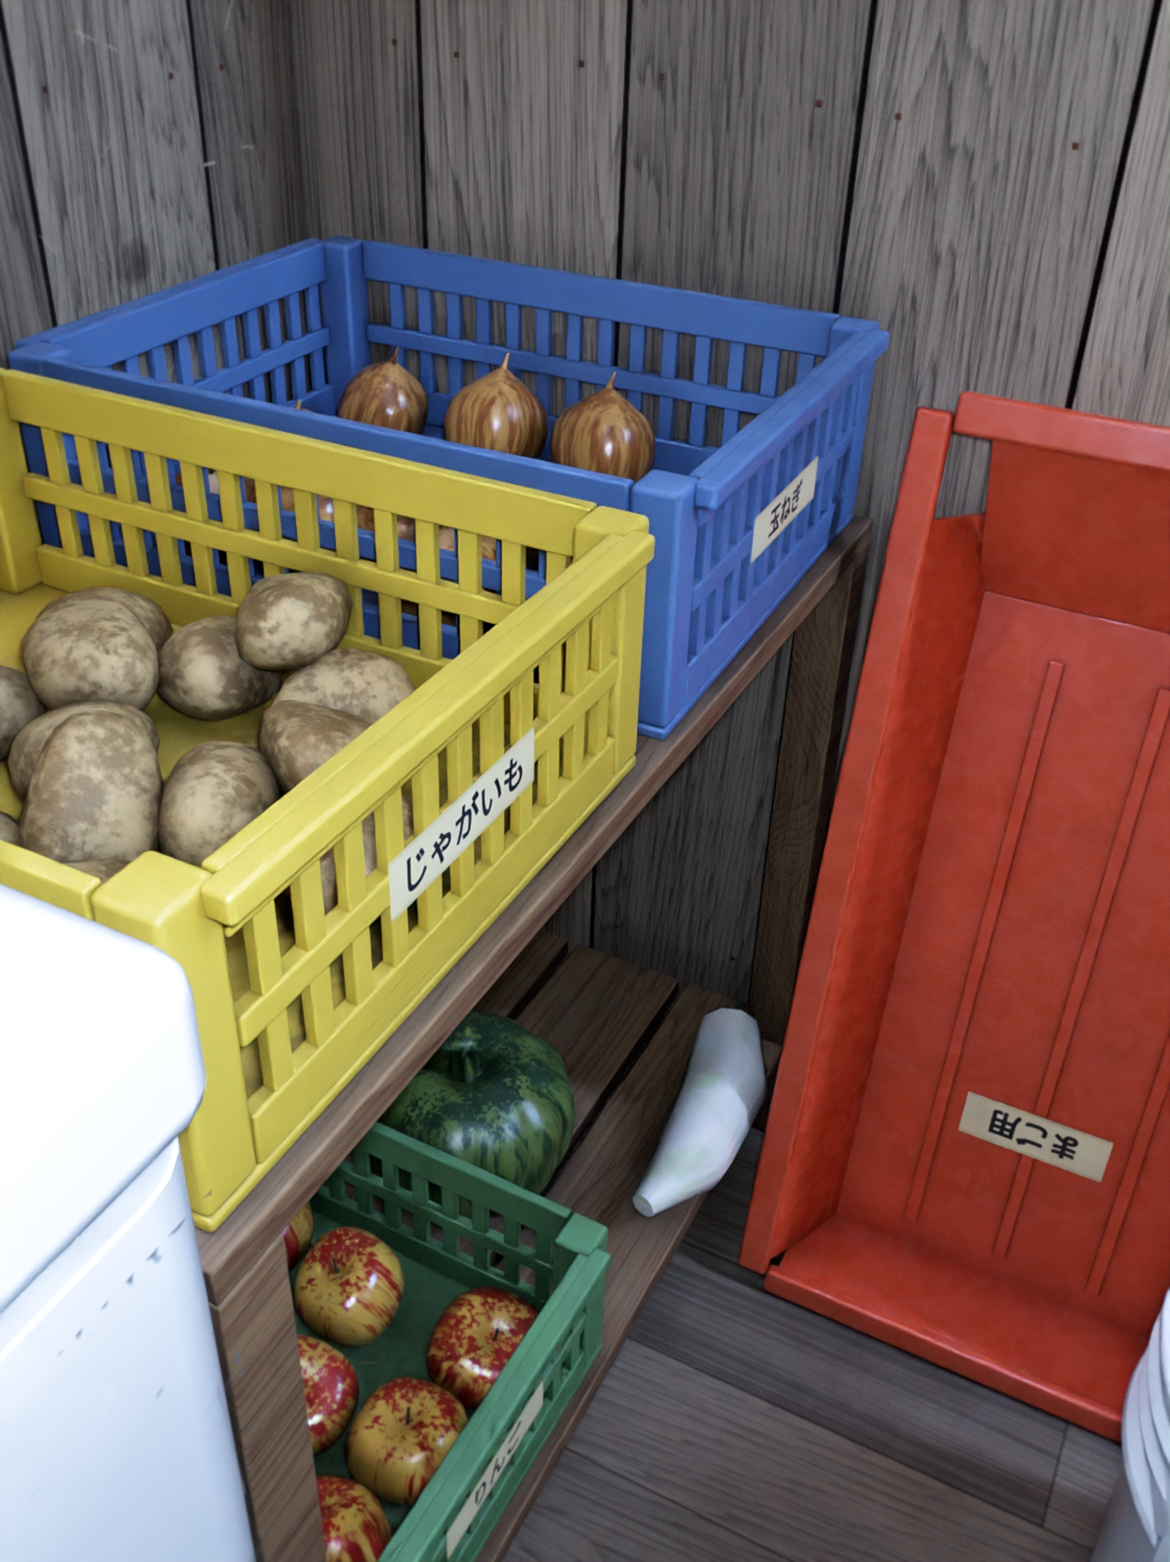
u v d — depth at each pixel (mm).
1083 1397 1229
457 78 1165
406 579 843
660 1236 1233
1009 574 1125
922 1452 1210
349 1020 608
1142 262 1001
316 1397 1031
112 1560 414
